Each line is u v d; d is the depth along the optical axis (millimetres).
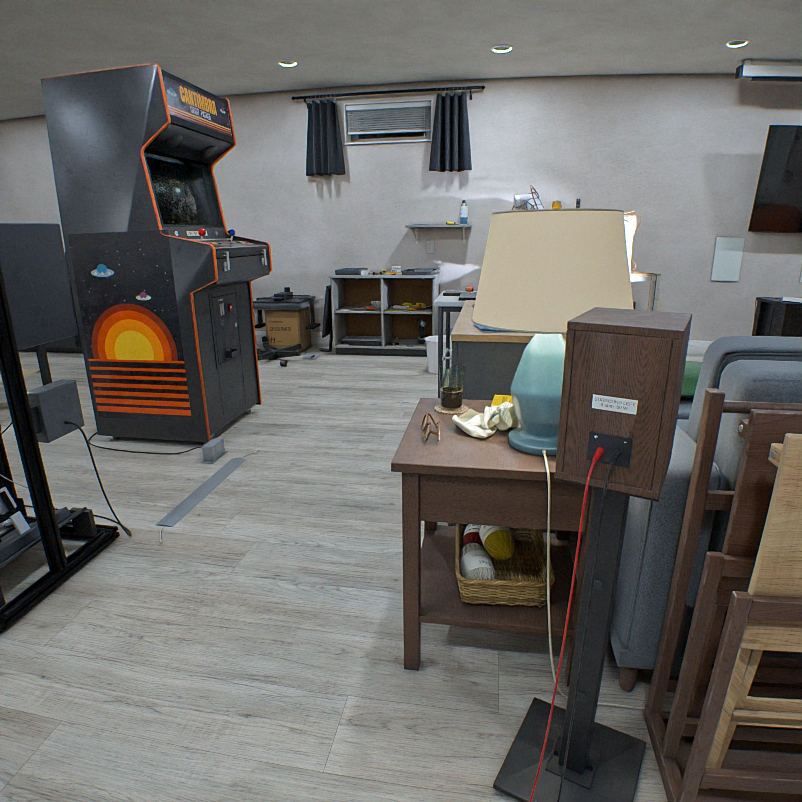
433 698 1224
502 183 4584
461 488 1142
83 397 3644
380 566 1736
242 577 1680
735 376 1019
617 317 762
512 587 1254
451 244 4811
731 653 801
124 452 2682
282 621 1483
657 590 1098
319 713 1185
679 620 1044
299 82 4403
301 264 5097
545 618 1243
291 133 4749
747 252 4407
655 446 711
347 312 4742
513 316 1005
